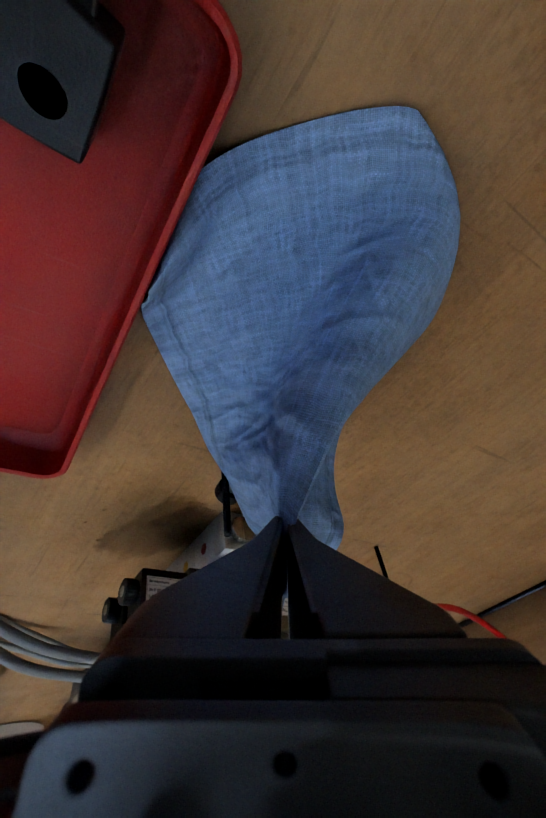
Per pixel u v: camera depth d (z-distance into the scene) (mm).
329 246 176
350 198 165
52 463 221
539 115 159
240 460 216
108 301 179
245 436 214
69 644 432
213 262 177
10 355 189
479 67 146
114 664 57
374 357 144
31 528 287
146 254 162
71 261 165
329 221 171
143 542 319
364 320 145
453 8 136
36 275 167
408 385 247
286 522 131
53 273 167
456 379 249
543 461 327
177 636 62
